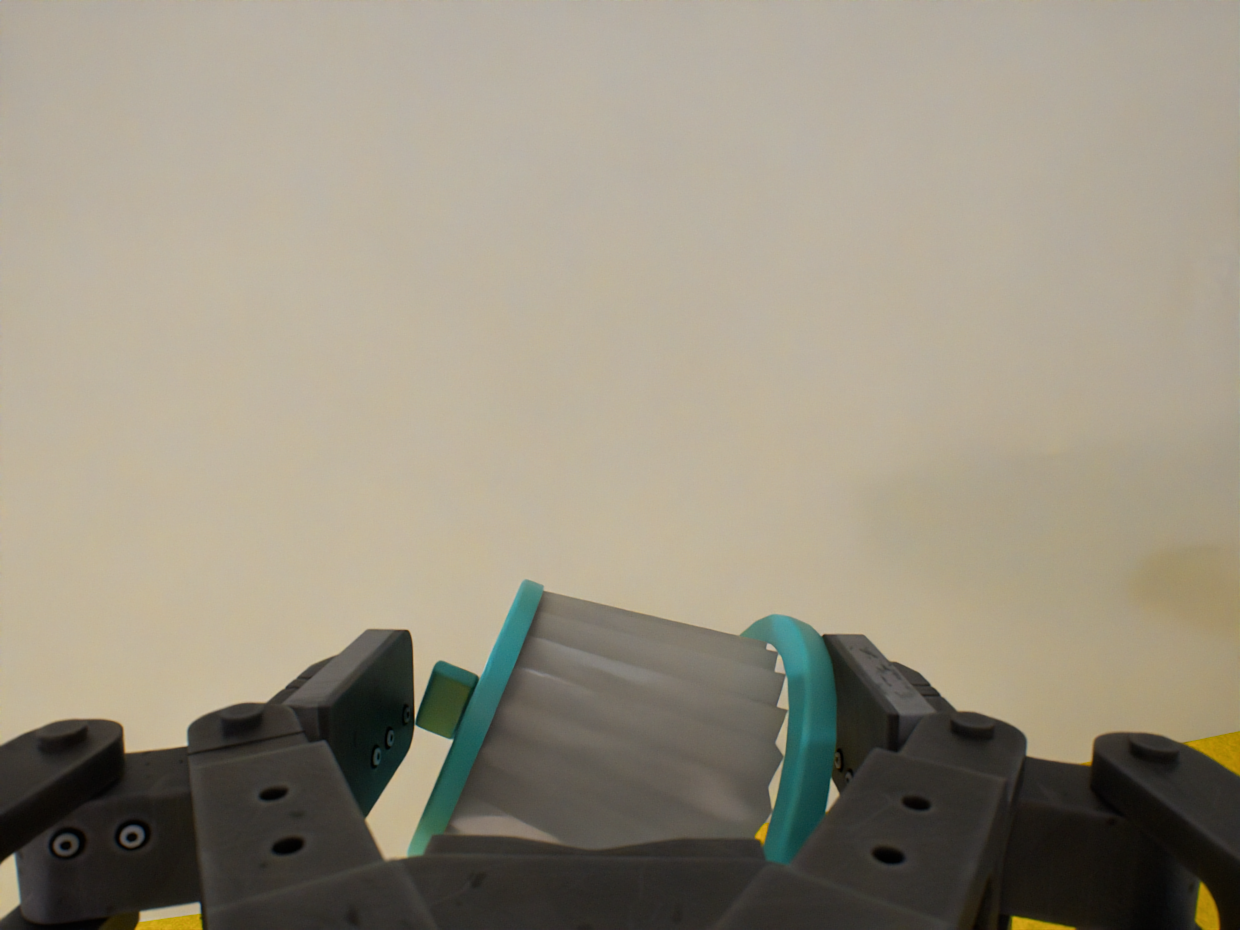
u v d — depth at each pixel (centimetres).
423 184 19.0
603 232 20.6
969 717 9.1
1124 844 8.1
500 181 19.3
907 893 5.3
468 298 21.1
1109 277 24.4
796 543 30.1
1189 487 32.2
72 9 15.4
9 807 7.1
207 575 25.9
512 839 7.2
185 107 16.9
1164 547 34.8
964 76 19.5
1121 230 23.3
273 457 23.4
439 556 27.2
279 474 23.8
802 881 5.1
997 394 26.8
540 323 22.0
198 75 16.6
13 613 25.5
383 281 20.4
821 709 11.5
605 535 28.0
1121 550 34.3
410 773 35.9
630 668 12.1
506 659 11.7
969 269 23.3
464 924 5.9
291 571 26.5
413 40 16.9
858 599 33.1
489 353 22.4
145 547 24.7
